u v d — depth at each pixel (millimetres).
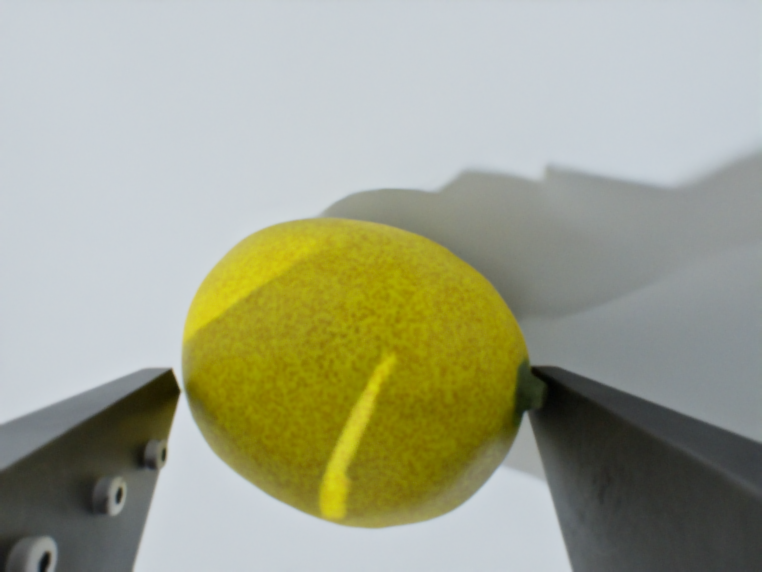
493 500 166
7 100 260
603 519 87
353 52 144
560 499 105
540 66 119
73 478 73
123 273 249
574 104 117
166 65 187
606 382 133
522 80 122
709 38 100
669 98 107
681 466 67
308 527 229
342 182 160
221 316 108
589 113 116
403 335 96
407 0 131
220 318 108
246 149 178
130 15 190
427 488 99
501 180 132
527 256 135
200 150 191
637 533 77
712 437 72
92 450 79
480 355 99
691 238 113
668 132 109
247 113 173
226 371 104
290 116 163
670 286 118
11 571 58
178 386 121
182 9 174
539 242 132
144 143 208
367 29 140
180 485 286
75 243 266
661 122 109
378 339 95
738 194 106
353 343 95
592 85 114
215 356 107
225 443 109
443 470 98
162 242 223
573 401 99
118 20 194
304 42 152
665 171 111
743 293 110
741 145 103
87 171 239
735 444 69
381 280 102
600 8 109
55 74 229
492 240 139
